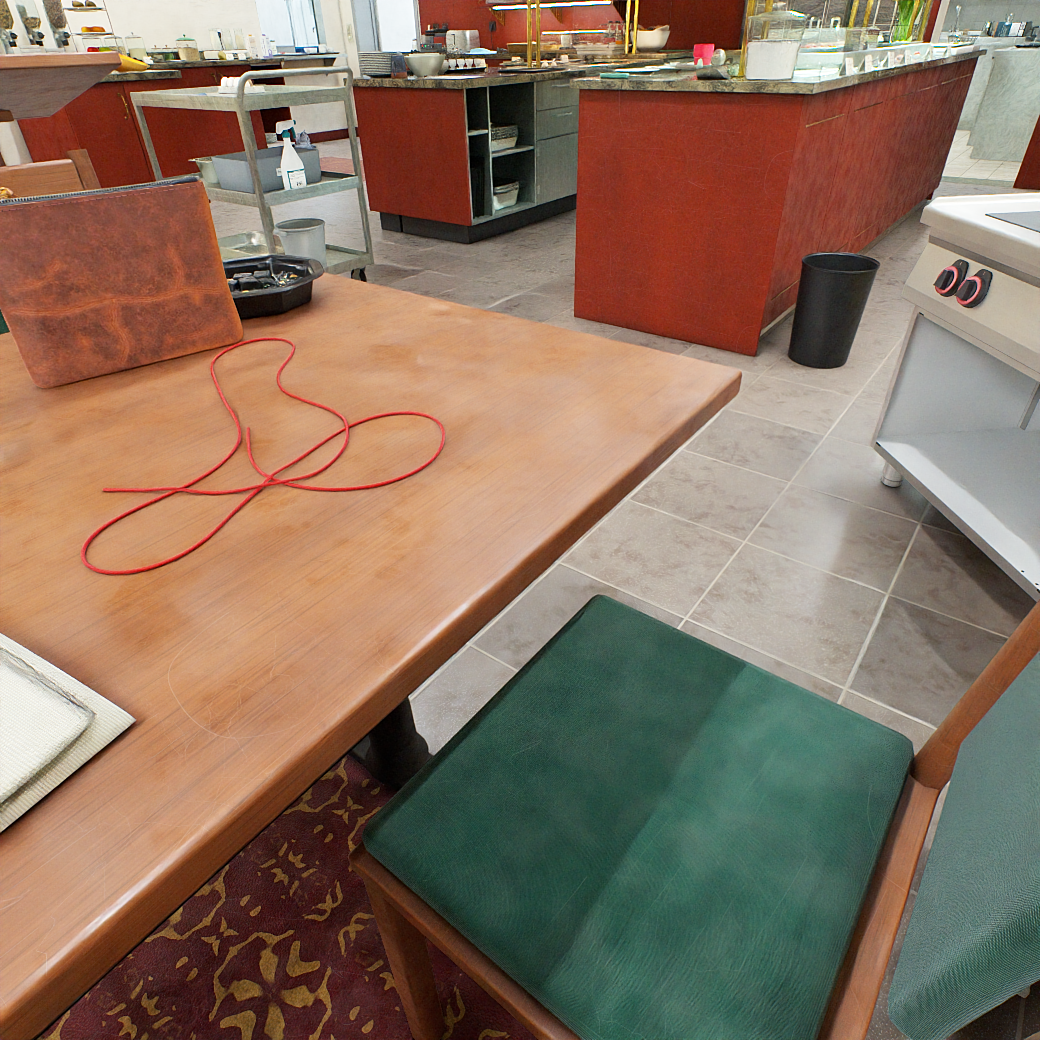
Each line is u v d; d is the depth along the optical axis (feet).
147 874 0.945
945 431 6.069
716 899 1.762
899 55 10.106
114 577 1.474
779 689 2.318
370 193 14.331
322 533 1.589
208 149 22.439
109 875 0.944
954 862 1.318
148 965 3.071
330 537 1.575
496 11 22.428
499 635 4.713
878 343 8.893
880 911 1.837
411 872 1.850
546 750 2.140
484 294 10.945
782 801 1.982
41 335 2.211
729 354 8.701
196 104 9.006
